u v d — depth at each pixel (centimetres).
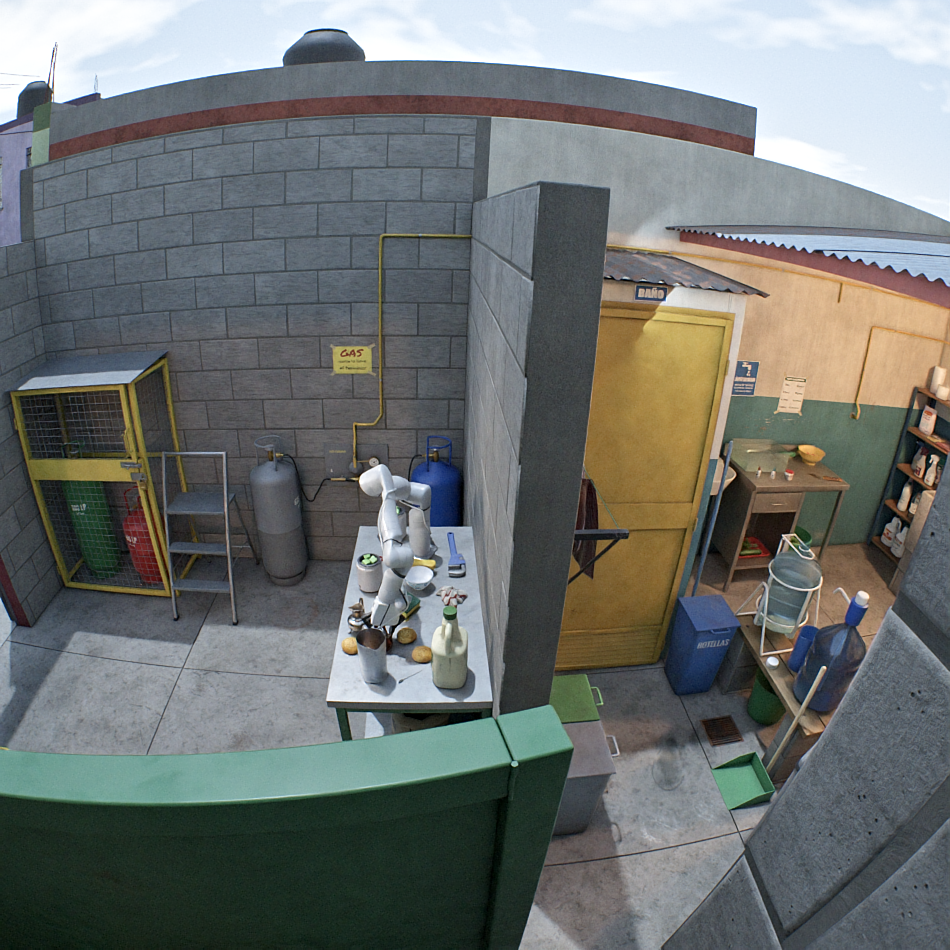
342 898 28.6
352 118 274.3
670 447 254.7
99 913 24.0
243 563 380.2
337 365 335.5
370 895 29.3
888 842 16.3
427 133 283.1
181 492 329.8
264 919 28.0
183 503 317.5
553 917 174.9
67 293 290.4
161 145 262.9
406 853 27.8
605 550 143.0
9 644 262.6
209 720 250.8
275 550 346.0
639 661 311.1
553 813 28.0
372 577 222.1
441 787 23.8
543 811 27.5
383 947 34.5
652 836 209.8
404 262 314.1
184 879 24.1
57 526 324.8
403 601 190.4
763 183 308.6
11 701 224.2
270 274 307.3
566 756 25.5
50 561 312.9
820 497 415.9
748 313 345.8
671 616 303.4
